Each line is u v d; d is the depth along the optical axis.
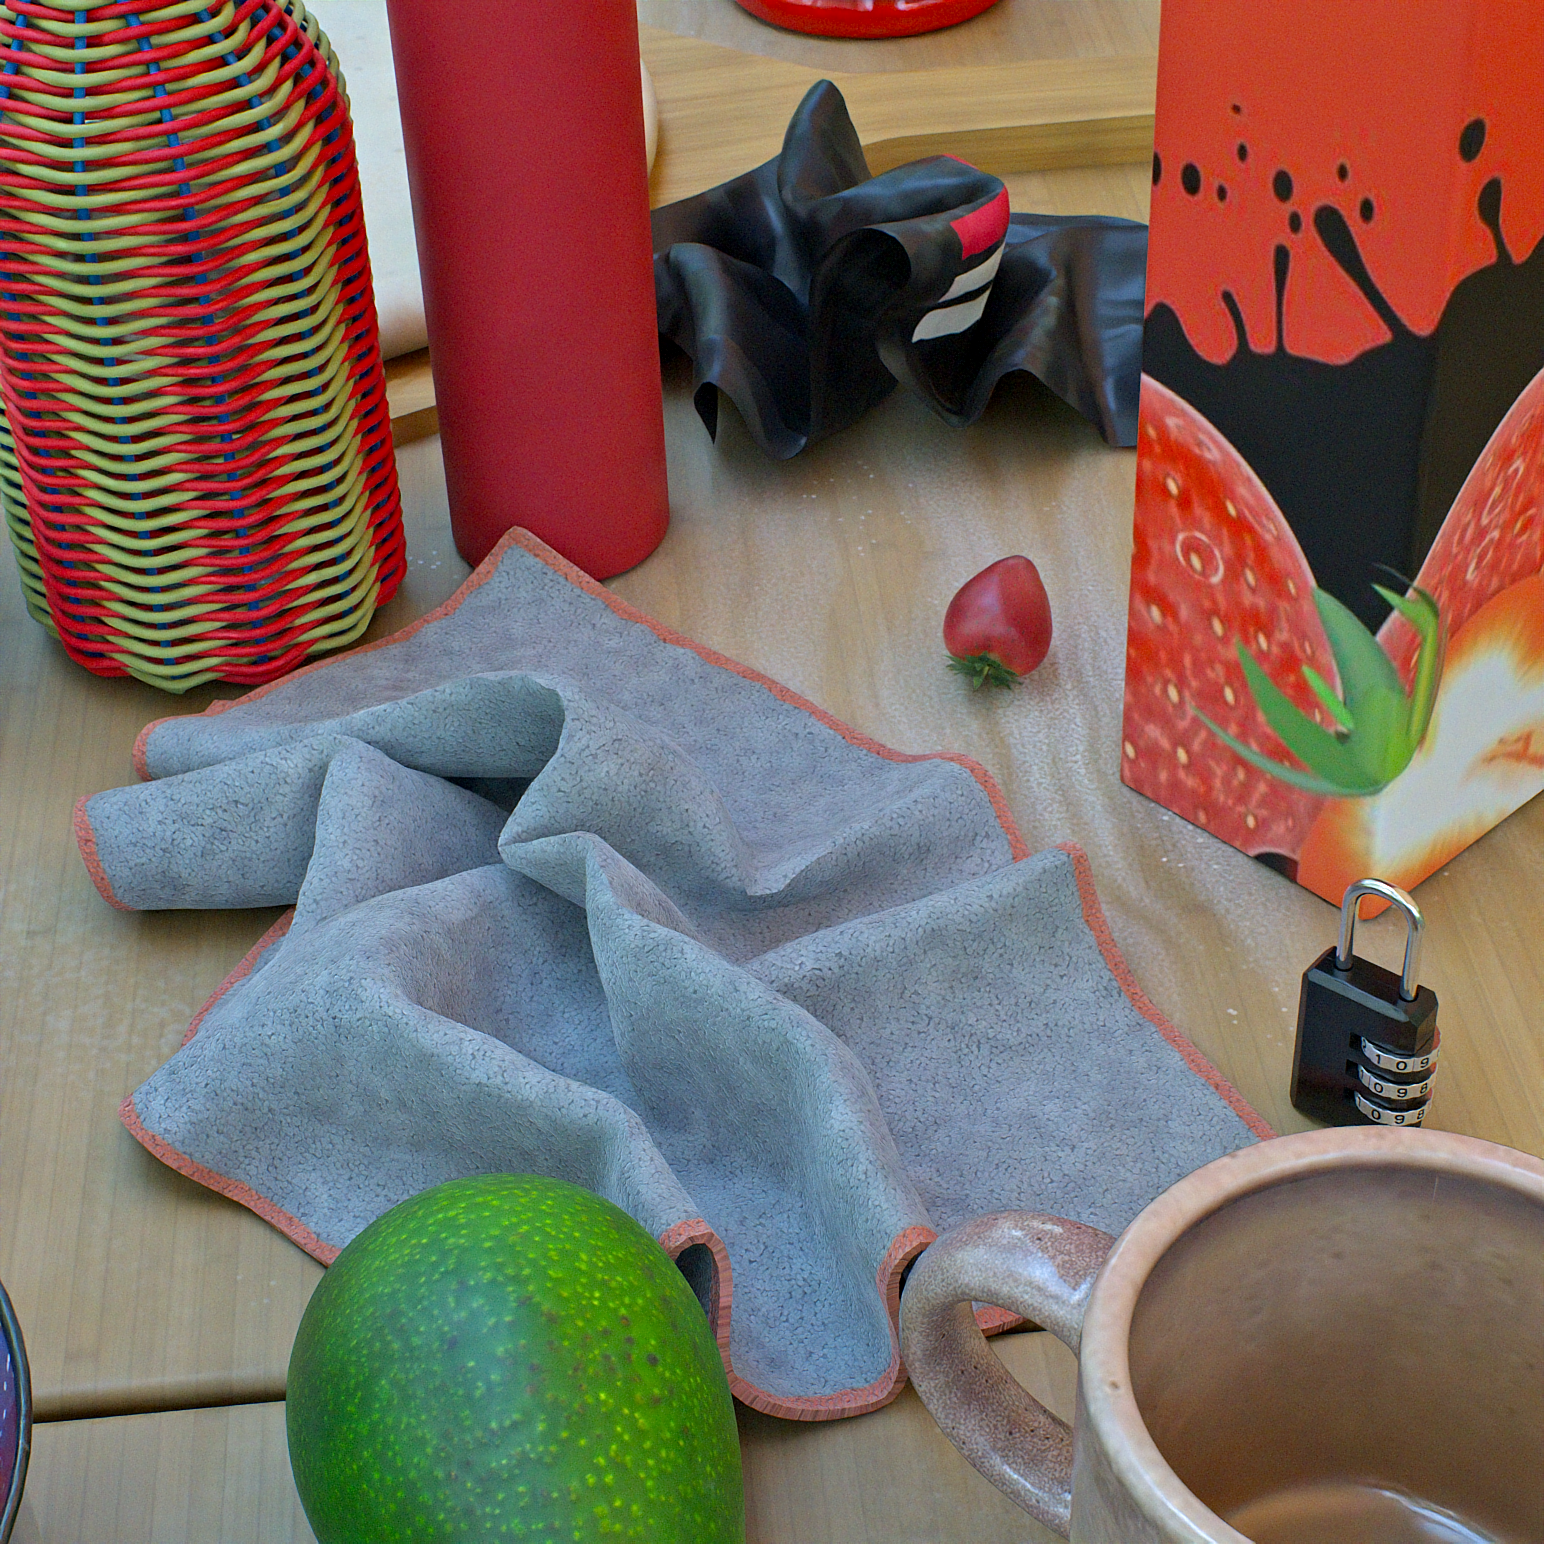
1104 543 0.720
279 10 0.616
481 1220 0.463
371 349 0.664
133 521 0.646
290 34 0.616
